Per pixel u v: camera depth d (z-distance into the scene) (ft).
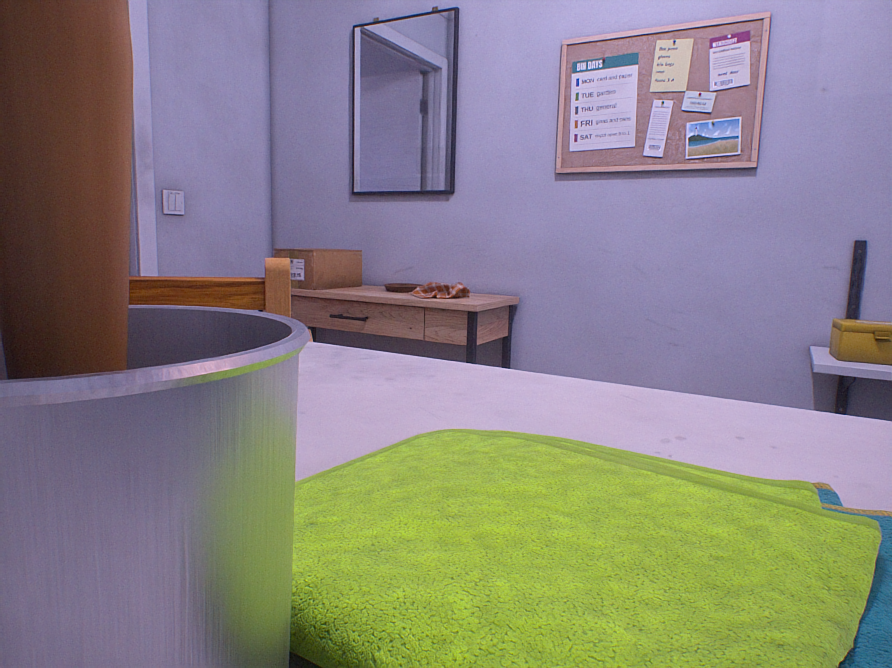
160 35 6.987
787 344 5.725
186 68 7.318
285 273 4.815
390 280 7.843
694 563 0.489
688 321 6.131
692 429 1.017
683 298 6.130
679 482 0.655
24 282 0.267
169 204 7.231
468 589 0.426
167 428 0.229
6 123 0.253
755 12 5.560
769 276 5.736
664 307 6.229
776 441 0.966
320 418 1.022
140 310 0.403
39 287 0.268
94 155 0.271
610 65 6.191
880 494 0.767
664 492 0.628
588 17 6.284
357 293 6.789
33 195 0.260
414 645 0.376
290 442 0.307
